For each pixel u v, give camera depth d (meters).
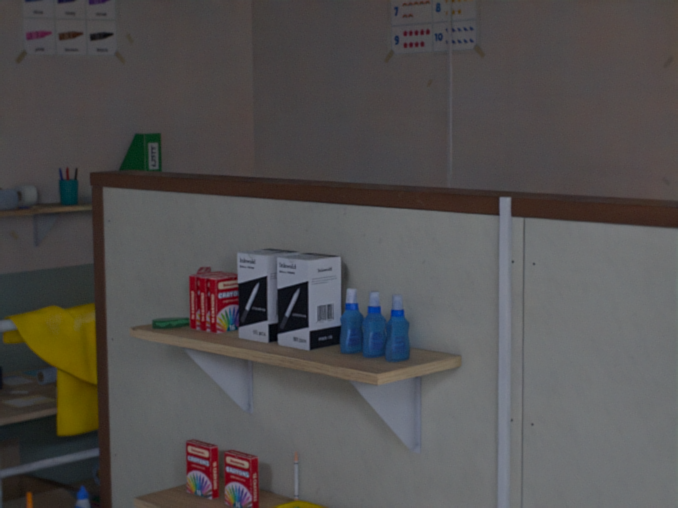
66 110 5.640
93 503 5.424
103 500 2.942
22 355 5.583
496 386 2.150
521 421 2.122
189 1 6.051
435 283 2.220
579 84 5.082
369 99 5.841
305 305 2.241
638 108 4.913
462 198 2.159
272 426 2.535
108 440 2.910
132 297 2.806
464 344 2.189
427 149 5.636
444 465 2.243
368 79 5.834
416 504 2.295
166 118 6.012
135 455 2.848
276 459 2.536
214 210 2.596
